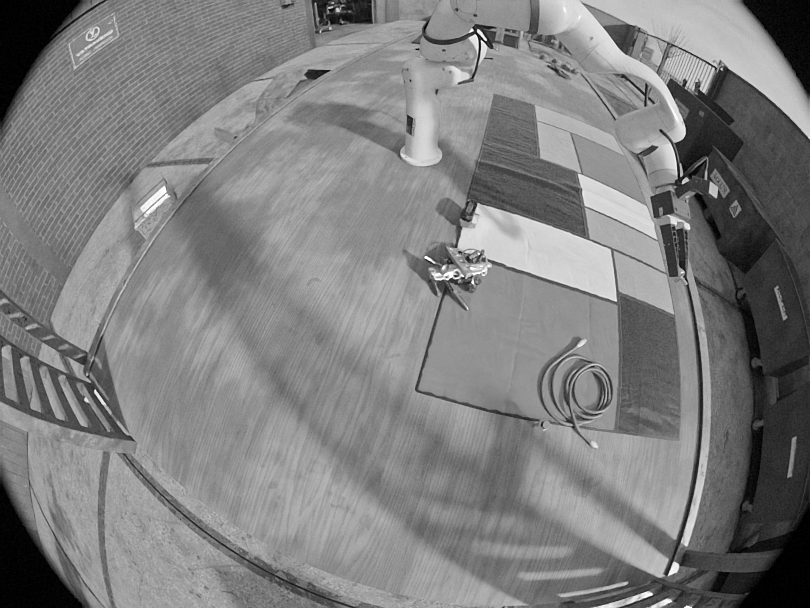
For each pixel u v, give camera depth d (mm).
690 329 523
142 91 1303
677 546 247
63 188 878
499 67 1366
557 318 535
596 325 528
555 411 448
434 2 4948
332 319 527
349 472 401
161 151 1945
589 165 820
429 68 497
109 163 1356
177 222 664
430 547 341
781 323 618
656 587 186
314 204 672
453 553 334
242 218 655
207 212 675
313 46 3497
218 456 390
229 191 714
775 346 658
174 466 364
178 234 639
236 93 2513
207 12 1318
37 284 783
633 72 223
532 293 561
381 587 299
